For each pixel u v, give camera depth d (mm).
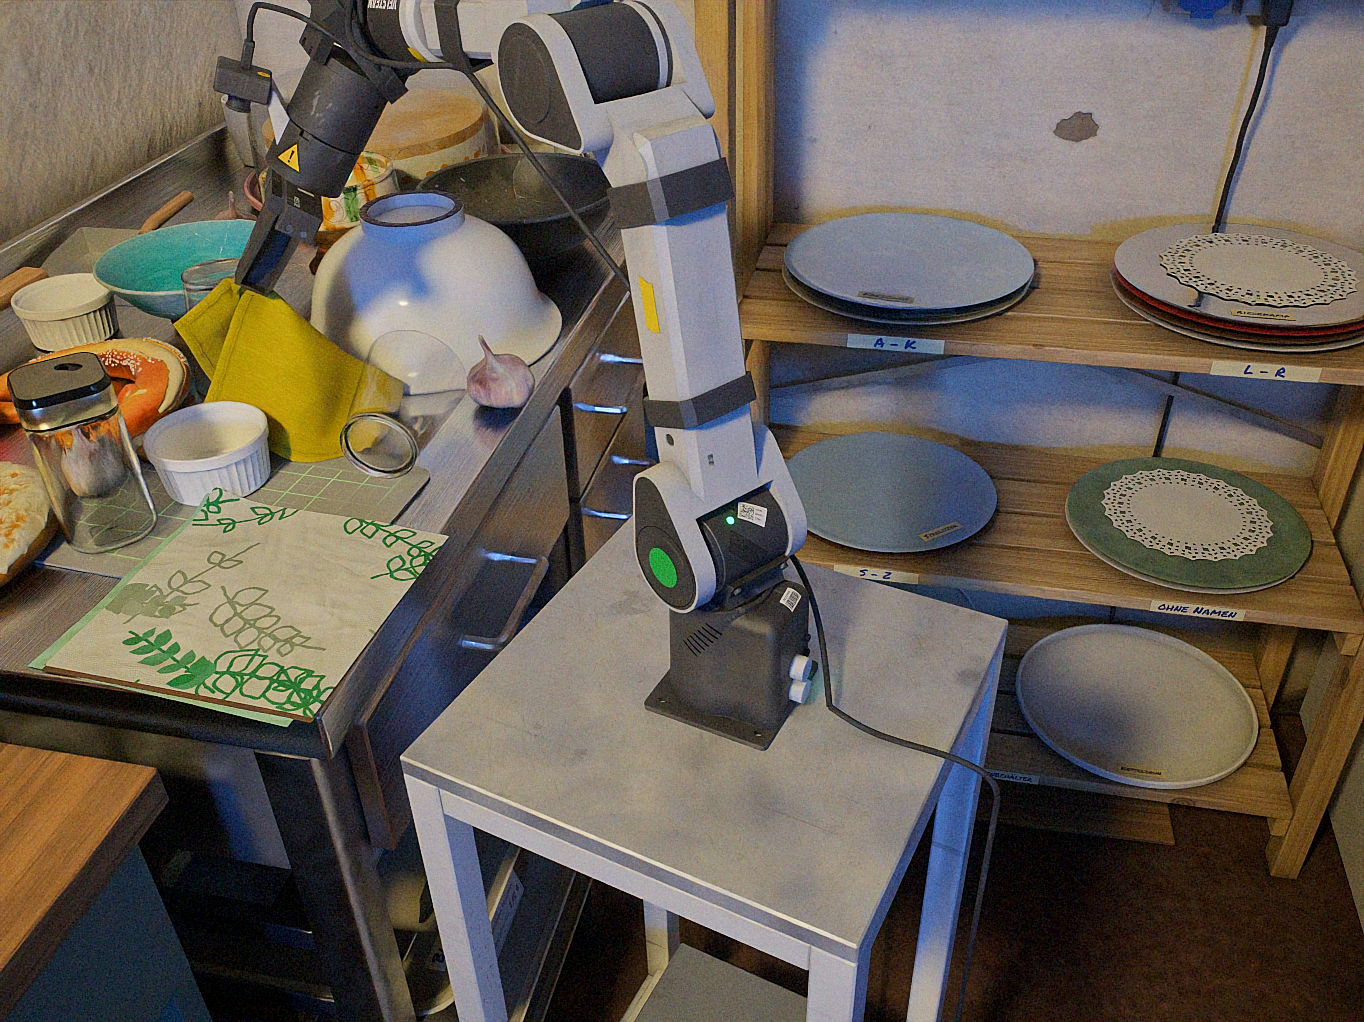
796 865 679
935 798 758
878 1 1434
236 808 795
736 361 680
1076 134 1469
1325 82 1378
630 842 695
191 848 834
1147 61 1405
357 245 1040
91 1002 669
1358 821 1552
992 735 1674
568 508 1147
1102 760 1620
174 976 746
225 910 954
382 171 1261
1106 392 1649
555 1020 1470
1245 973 1499
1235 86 1400
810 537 1534
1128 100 1434
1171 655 1791
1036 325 1309
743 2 1399
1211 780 1573
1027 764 1627
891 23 1445
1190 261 1353
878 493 1583
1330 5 1334
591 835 701
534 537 1053
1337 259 1346
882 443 1688
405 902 1059
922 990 1080
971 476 1611
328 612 775
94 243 1308
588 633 852
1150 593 1422
